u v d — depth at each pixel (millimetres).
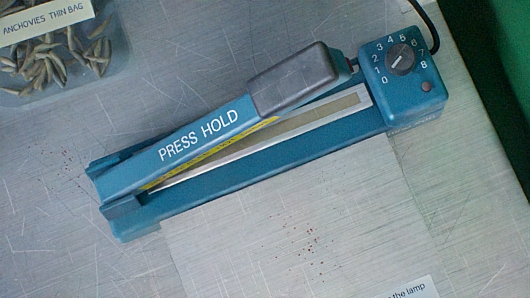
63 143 1258
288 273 1170
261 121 1090
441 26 1275
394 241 1175
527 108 1262
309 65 1045
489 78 1361
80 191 1246
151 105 1265
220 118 1101
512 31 1210
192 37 1280
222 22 1283
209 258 1176
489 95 1388
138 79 1271
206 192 1194
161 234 1234
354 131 1203
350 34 1276
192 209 1187
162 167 1127
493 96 1373
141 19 1286
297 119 1203
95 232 1236
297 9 1284
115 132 1259
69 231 1237
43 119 1265
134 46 1280
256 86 1068
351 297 1164
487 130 1249
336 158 1194
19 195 1247
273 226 1181
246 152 1198
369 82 1198
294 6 1285
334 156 1195
